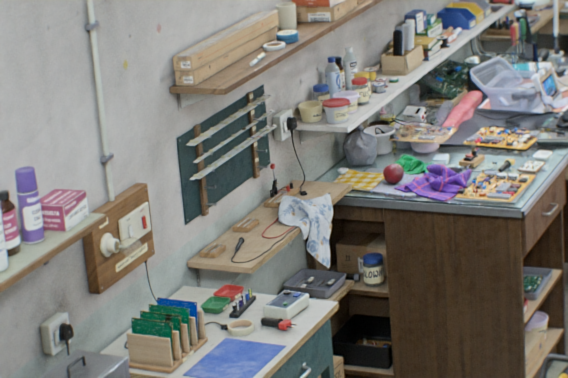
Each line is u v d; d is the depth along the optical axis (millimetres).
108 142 4655
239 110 5386
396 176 5828
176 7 4987
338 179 5997
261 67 5094
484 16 7210
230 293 4990
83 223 4250
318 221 5423
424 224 5709
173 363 4473
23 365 4299
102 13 4584
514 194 5598
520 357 5676
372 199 5758
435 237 5703
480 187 5691
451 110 6633
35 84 4287
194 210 5156
